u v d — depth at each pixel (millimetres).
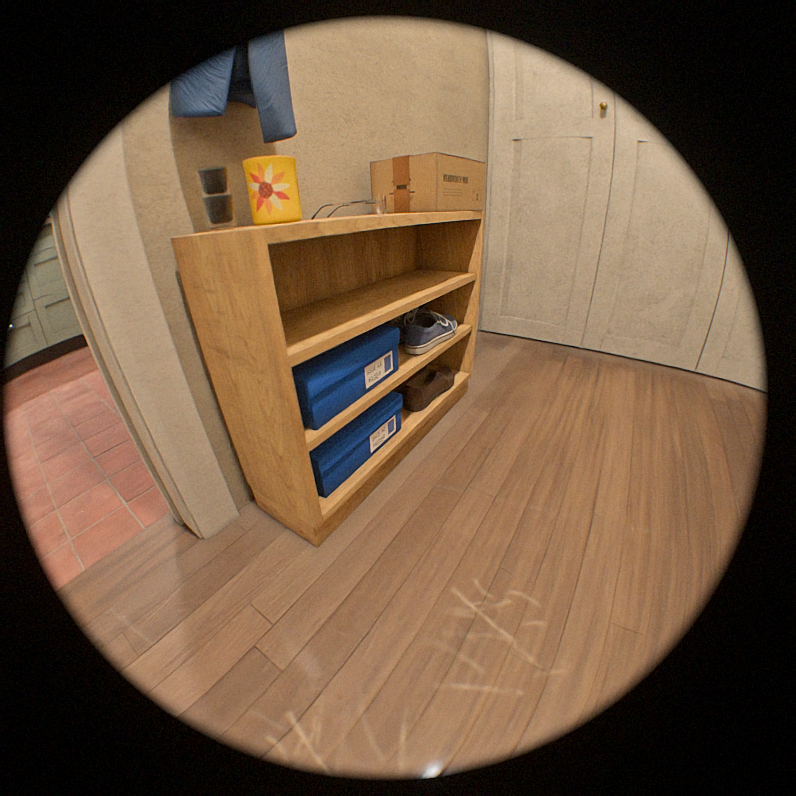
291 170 498
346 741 401
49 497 831
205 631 545
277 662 504
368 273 926
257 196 498
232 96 504
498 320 1743
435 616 565
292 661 506
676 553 614
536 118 1230
